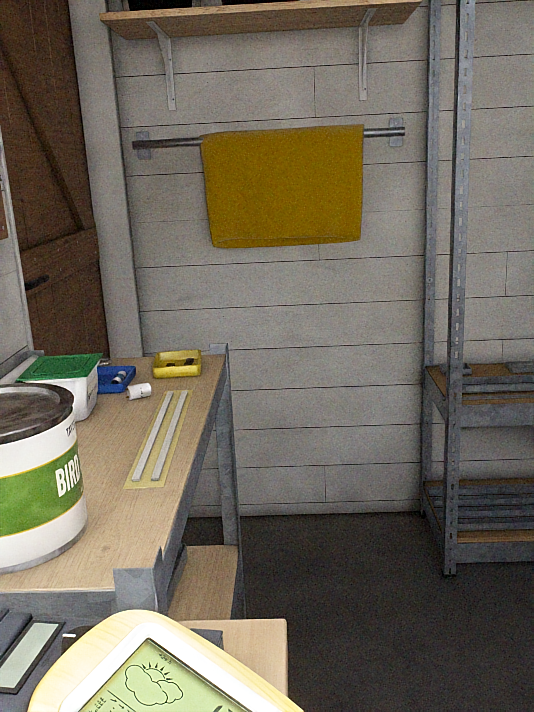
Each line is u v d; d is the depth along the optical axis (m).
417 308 2.233
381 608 1.937
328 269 2.205
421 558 2.165
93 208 2.111
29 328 1.306
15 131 1.544
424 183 2.121
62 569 0.607
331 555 2.206
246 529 2.387
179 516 0.706
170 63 2.041
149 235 2.192
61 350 1.792
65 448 0.625
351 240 2.040
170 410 0.983
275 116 2.078
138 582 0.571
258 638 0.507
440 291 2.215
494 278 2.198
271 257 2.200
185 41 2.026
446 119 2.066
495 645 1.771
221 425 1.302
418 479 2.406
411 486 2.414
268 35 2.015
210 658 0.407
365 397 2.325
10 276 1.242
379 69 2.032
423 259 2.187
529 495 2.243
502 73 2.025
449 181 2.117
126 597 0.576
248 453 2.397
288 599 1.997
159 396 1.047
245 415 2.357
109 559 0.619
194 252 2.203
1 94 1.476
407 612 1.915
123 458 0.831
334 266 2.202
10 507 0.590
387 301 2.231
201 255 2.205
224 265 2.212
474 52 2.011
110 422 0.950
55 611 0.584
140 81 2.061
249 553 2.240
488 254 2.177
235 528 1.364
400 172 2.113
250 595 2.024
